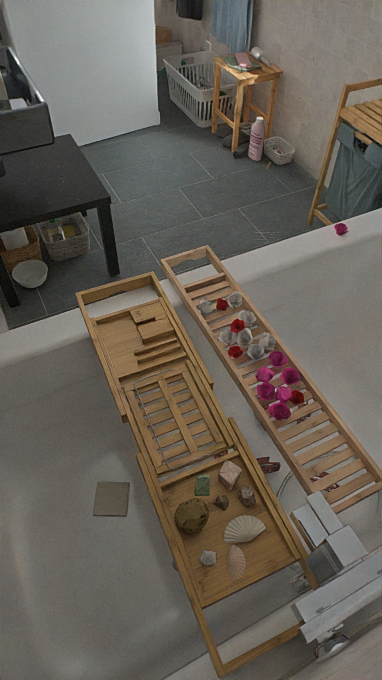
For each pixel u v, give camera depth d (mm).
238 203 2627
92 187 1922
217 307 1199
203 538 848
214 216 2546
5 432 1248
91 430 1386
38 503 1312
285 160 2879
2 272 1920
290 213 2578
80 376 1249
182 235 2437
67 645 1100
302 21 2469
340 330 1606
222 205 2612
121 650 1089
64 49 2541
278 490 1342
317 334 1618
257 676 732
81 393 1290
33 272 2214
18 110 1501
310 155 2785
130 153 2944
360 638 654
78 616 1141
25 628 1106
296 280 1413
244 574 812
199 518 819
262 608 934
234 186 2734
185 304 1228
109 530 1271
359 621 782
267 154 2936
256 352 1085
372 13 2066
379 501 1297
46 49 2492
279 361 1078
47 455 1355
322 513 712
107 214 1950
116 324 1170
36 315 2062
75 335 1163
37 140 1597
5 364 1110
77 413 1328
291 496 1341
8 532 1249
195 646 915
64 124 2827
